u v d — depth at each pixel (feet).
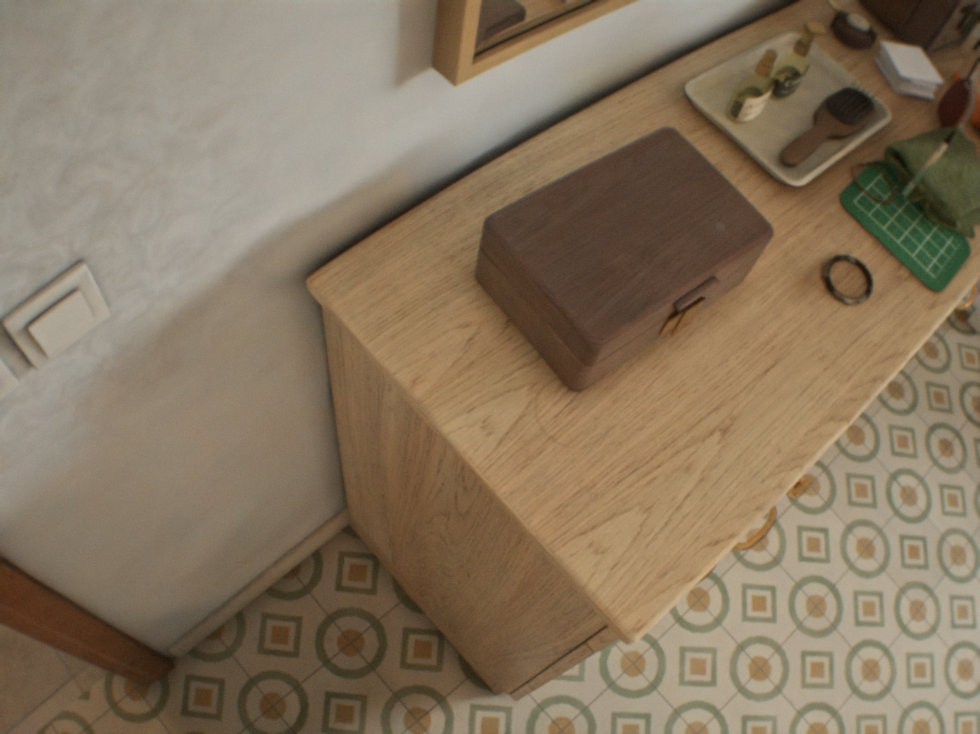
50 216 1.765
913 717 5.655
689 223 2.647
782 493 2.736
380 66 2.224
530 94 2.934
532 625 3.541
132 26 1.498
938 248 3.201
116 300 2.213
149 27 1.535
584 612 2.882
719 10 3.352
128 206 1.953
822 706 5.614
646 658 5.599
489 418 2.694
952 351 6.812
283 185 2.376
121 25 1.473
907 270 3.143
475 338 2.784
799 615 5.822
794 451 2.789
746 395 2.837
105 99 1.612
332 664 5.348
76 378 2.341
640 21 2.995
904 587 5.993
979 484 6.390
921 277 3.127
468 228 2.929
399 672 5.384
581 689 5.481
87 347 2.271
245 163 2.166
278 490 4.339
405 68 2.311
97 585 3.549
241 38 1.763
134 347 2.456
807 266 3.068
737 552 5.927
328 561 5.570
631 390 2.788
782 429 2.811
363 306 2.777
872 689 5.695
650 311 2.516
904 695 5.705
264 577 5.223
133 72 1.609
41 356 2.093
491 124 2.930
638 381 2.802
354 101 2.281
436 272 2.853
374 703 5.298
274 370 3.282
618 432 2.731
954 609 5.983
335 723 5.224
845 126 3.289
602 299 2.504
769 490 2.728
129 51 1.550
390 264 2.843
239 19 1.706
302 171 2.386
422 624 5.506
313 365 3.504
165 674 5.165
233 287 2.616
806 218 3.153
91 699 5.054
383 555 5.360
